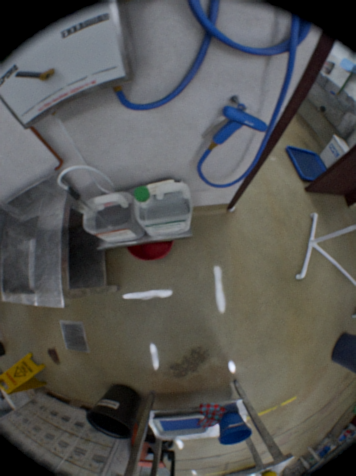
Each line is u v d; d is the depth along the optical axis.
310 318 0.962
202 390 0.863
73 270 0.825
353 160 0.566
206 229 1.106
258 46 0.100
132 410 0.627
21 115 0.107
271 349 0.925
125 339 0.949
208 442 0.682
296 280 1.031
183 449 0.649
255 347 0.934
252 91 0.254
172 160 0.566
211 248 1.079
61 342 0.913
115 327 0.965
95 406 0.536
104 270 0.837
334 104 0.586
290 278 1.035
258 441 0.627
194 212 1.116
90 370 0.875
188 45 0.127
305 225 1.123
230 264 1.058
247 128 0.407
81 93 0.144
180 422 0.588
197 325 0.976
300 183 1.214
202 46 0.124
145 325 0.973
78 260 0.837
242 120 0.311
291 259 1.064
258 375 0.878
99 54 0.078
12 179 0.346
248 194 1.168
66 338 0.947
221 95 0.282
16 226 0.479
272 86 0.219
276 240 1.093
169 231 0.608
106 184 0.636
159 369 0.904
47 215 0.470
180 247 1.080
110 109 0.283
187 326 0.975
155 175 0.649
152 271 1.047
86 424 0.509
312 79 0.133
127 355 0.922
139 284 1.029
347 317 0.934
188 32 0.088
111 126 0.345
